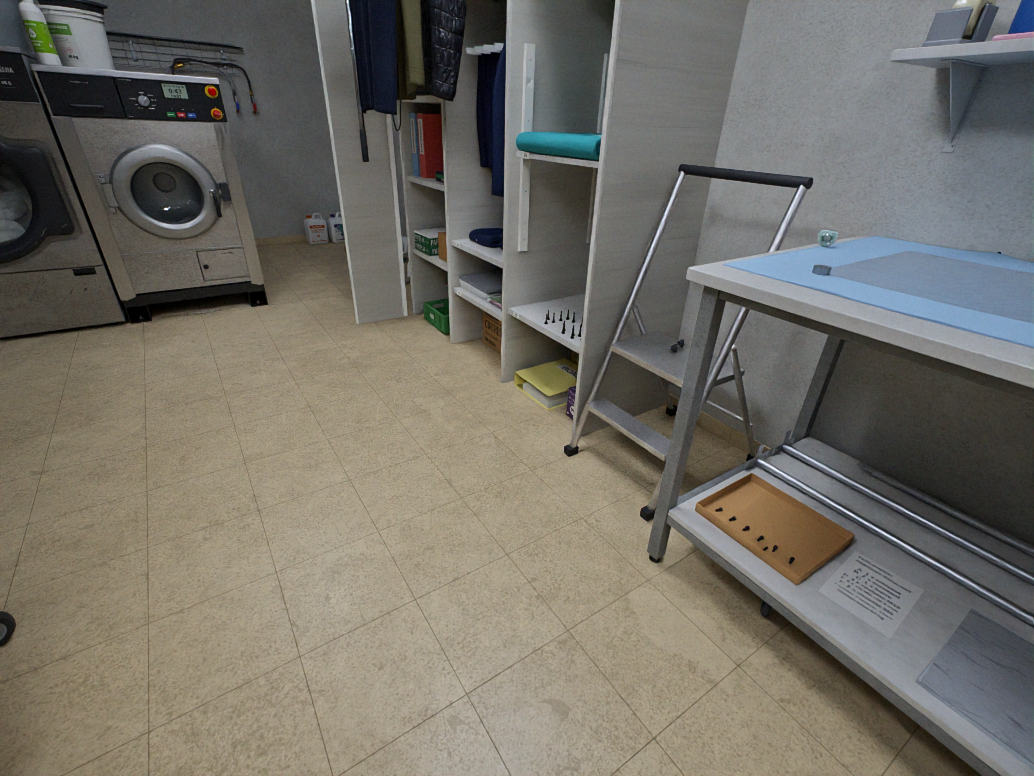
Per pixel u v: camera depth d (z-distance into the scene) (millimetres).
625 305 1818
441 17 1924
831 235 1305
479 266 2788
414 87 2060
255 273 3236
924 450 1517
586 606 1366
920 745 1096
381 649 1238
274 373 2505
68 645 1229
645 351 1773
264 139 4494
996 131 1232
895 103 1378
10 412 2118
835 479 1548
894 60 1164
